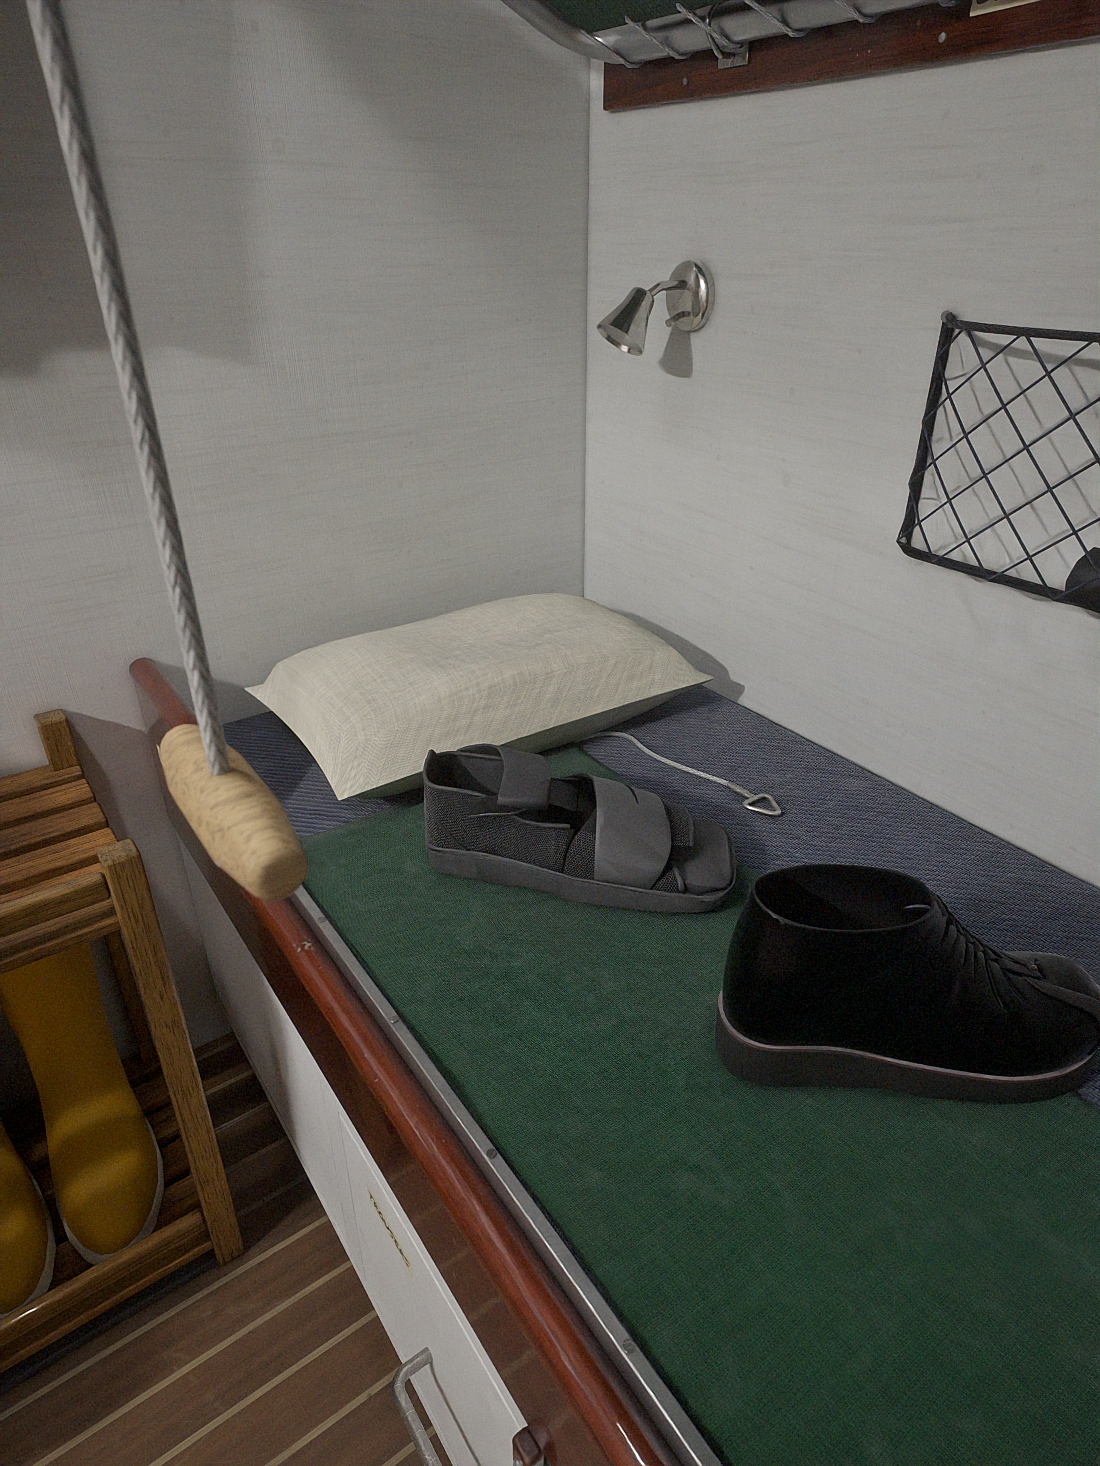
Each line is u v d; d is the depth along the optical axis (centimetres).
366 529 115.3
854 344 90.5
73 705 103.4
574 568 137.2
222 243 94.2
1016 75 73.0
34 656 99.2
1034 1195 57.8
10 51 80.1
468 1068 65.8
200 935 124.9
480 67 102.0
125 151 86.9
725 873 80.4
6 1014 102.4
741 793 96.4
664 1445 46.8
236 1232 104.2
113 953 115.1
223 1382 95.1
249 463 104.0
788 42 86.4
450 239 107.3
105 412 94.0
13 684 99.1
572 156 112.0
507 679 99.0
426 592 124.0
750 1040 63.1
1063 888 83.7
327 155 96.6
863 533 95.7
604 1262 53.6
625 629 111.5
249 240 95.5
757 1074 63.8
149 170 88.5
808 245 91.7
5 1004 100.6
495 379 117.5
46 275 87.1
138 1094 119.9
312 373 104.1
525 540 130.0
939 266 81.7
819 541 100.7
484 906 81.6
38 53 81.1
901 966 59.6
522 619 113.6
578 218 115.5
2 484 91.4
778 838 90.6
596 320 120.2
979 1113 62.9
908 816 93.7
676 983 73.3
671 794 97.6
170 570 27.0
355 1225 90.8
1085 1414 47.8
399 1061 67.2
